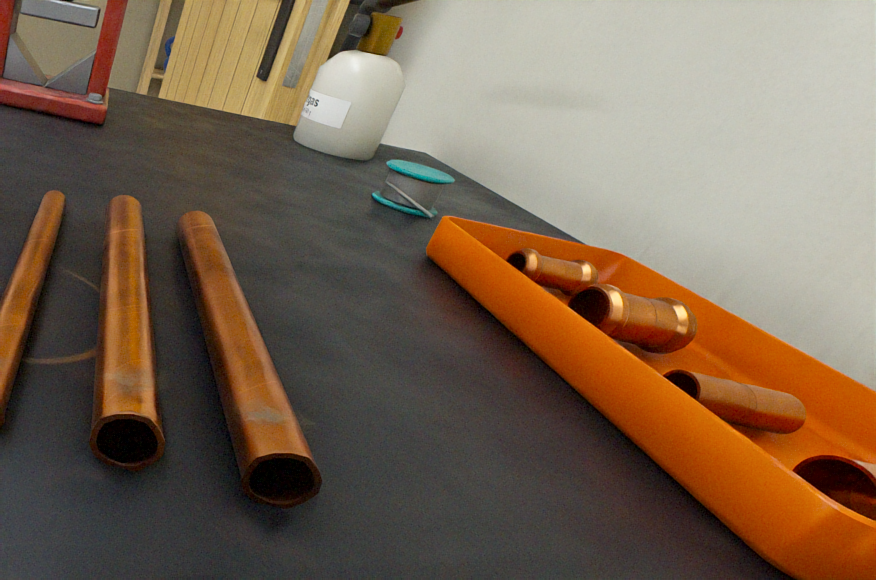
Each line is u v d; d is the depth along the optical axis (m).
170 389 0.227
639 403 0.247
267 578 0.159
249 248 0.372
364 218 0.473
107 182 0.442
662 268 0.465
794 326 0.376
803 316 0.372
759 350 0.310
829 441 0.272
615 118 0.538
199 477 0.188
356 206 0.500
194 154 0.564
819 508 0.186
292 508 0.184
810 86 0.397
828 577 0.186
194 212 0.352
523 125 0.649
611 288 0.317
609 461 0.235
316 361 0.264
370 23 0.645
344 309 0.317
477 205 0.577
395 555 0.174
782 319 0.383
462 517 0.193
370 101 0.640
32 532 0.160
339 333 0.292
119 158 0.507
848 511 0.181
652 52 0.517
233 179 0.509
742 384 0.265
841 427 0.273
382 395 0.249
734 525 0.206
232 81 1.147
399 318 0.319
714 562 0.194
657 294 0.368
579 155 0.567
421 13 0.918
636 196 0.500
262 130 0.733
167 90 1.717
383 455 0.214
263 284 0.328
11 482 0.174
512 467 0.221
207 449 0.201
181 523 0.171
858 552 0.181
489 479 0.212
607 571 0.183
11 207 0.365
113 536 0.163
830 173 0.376
